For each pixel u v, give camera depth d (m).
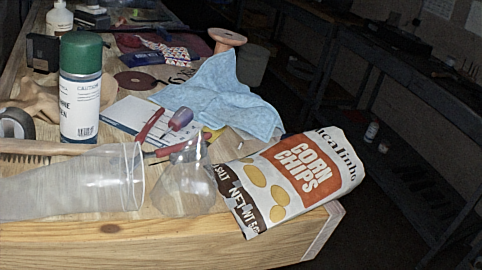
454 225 1.127
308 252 0.558
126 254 0.469
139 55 0.970
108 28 1.220
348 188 0.487
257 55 2.920
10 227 0.446
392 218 1.670
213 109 0.722
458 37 1.576
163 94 0.798
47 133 0.640
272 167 0.535
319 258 1.446
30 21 1.248
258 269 0.557
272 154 0.565
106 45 1.043
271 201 0.479
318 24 2.326
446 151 1.714
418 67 1.427
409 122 2.070
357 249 1.481
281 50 3.485
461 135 1.588
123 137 0.650
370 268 1.368
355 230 1.599
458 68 1.601
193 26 4.656
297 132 2.458
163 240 0.461
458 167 1.599
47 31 0.876
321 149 0.527
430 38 1.826
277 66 3.029
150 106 0.747
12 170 0.543
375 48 1.701
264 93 2.997
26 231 0.444
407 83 1.492
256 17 3.884
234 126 0.681
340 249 1.489
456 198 1.502
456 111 1.169
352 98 2.609
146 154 0.593
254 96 0.797
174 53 1.000
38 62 0.849
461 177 1.566
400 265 1.362
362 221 1.658
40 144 0.550
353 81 2.707
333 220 0.512
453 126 1.658
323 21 2.233
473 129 1.066
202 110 0.748
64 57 0.500
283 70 2.958
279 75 2.904
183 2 6.018
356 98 2.587
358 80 2.642
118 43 1.089
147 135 0.655
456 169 1.615
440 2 1.680
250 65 2.991
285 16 3.669
